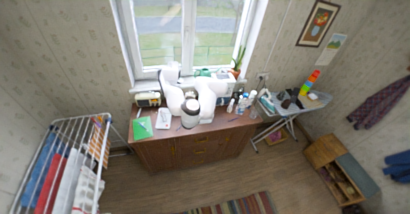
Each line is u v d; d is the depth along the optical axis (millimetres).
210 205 1506
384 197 1233
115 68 1072
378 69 1244
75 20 761
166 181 1654
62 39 808
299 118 2417
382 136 1263
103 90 1179
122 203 1422
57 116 1165
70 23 762
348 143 1629
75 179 845
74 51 886
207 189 1631
